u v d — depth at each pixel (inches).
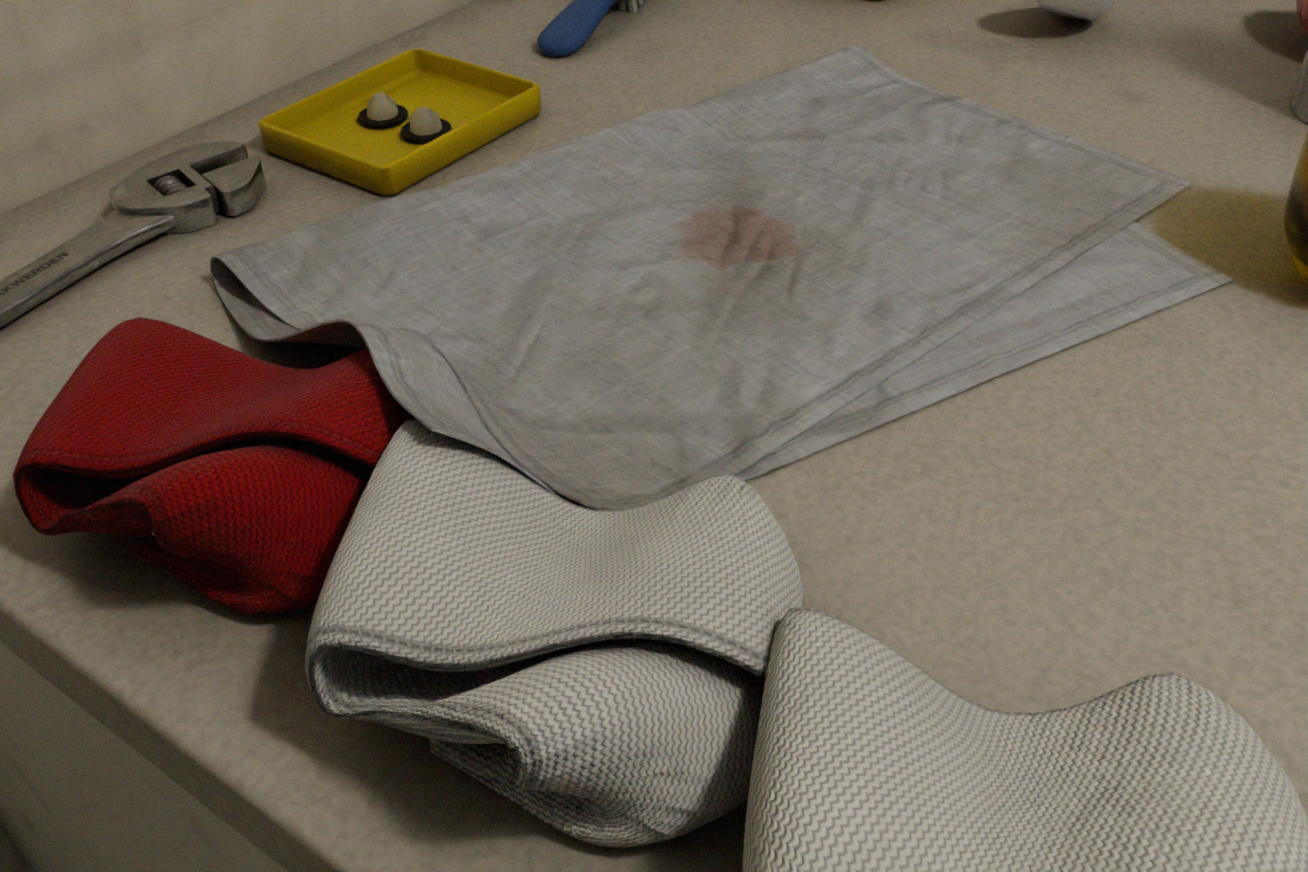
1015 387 17.59
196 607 14.66
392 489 13.23
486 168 23.11
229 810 13.30
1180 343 18.32
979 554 15.04
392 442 13.95
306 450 14.11
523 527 13.59
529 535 13.54
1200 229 20.84
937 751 10.96
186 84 24.51
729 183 22.15
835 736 10.62
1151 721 11.28
